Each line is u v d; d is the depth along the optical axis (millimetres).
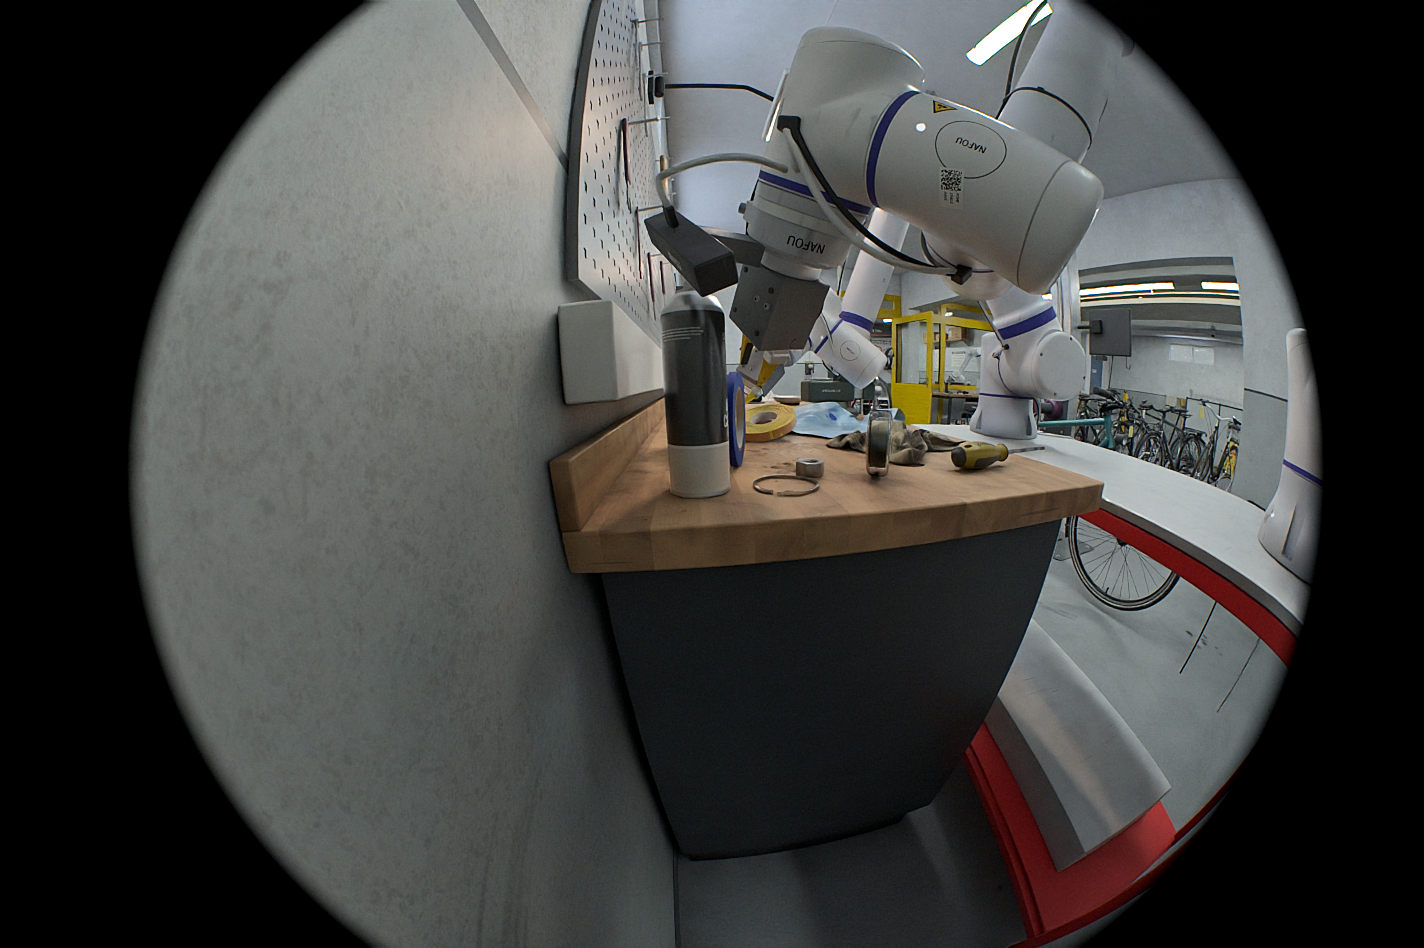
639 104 561
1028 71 140
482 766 121
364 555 87
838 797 481
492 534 178
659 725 380
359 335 84
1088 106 119
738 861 547
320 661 58
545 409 264
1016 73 790
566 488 265
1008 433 787
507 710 159
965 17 552
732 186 2701
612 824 265
